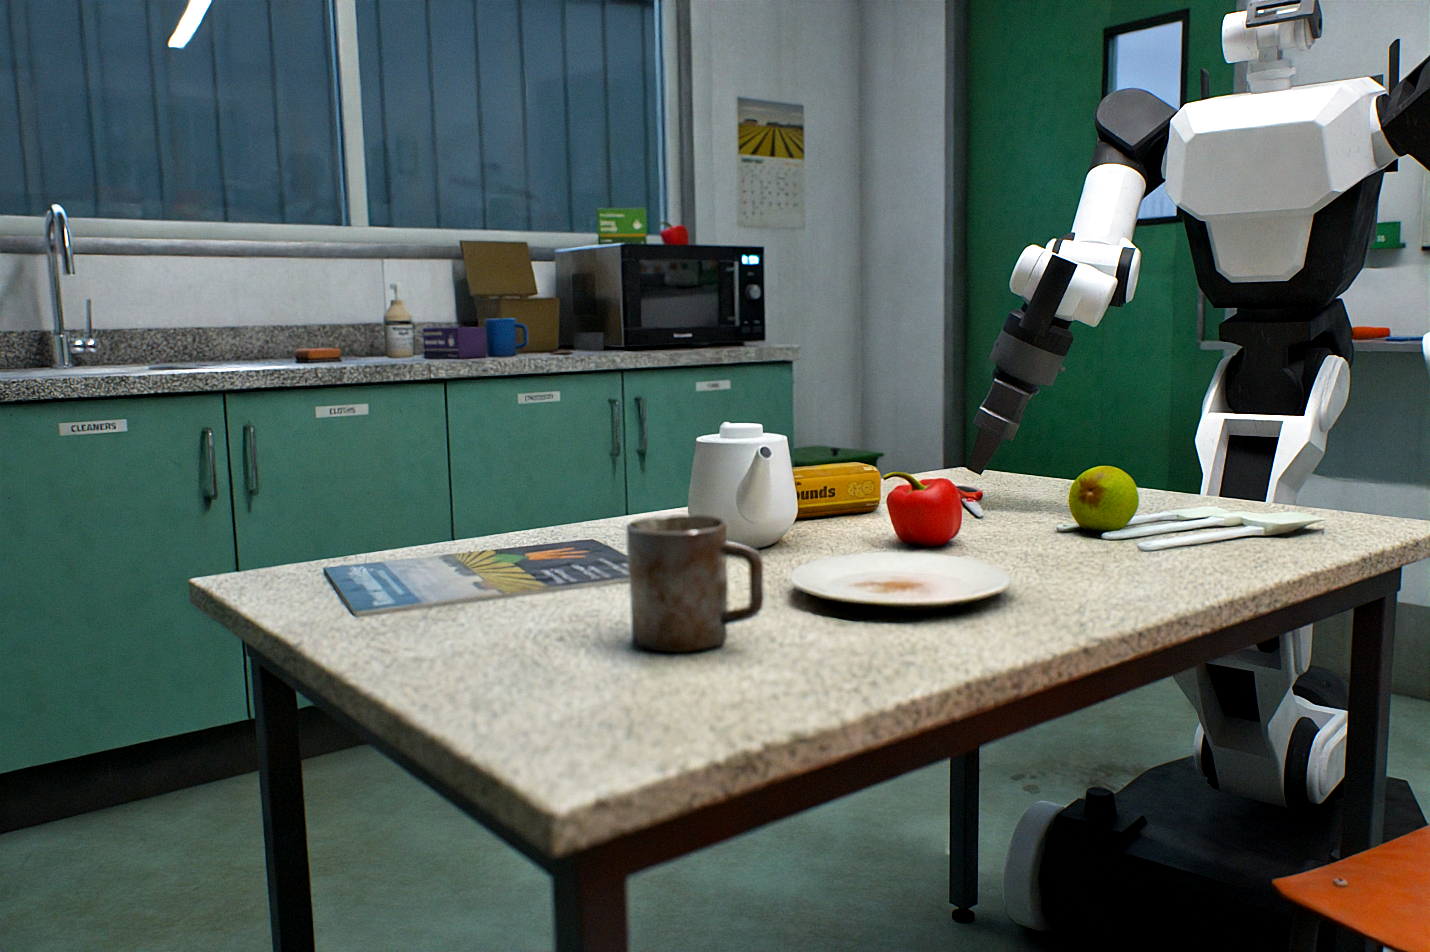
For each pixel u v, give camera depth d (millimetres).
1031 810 1891
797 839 2251
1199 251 1746
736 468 1260
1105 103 1810
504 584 1125
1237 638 1143
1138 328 3555
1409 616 2961
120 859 2226
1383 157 1600
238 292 3019
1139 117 1776
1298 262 1645
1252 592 1063
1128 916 1741
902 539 1289
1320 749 1792
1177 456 3495
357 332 3203
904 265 4197
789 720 748
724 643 926
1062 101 3687
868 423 4419
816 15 4129
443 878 2124
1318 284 1655
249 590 1143
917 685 812
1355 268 1704
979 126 3952
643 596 898
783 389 3426
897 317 4249
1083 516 1318
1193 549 1242
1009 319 1498
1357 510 3039
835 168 4251
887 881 2078
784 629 963
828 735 741
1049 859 1819
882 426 4363
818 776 803
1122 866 1740
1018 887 1833
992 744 2721
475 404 2824
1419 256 2864
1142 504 1530
